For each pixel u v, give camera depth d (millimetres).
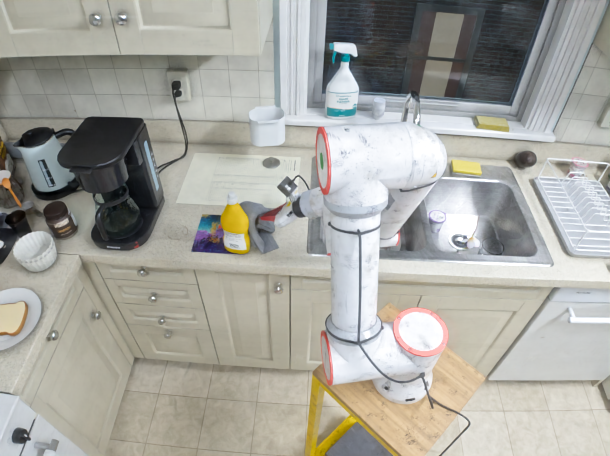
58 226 1284
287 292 1464
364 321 815
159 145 1704
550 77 1430
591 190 1564
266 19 1202
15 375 1003
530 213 1462
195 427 1798
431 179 735
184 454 1715
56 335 1212
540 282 1272
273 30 1393
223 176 1568
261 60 1464
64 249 1304
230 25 1069
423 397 986
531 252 1379
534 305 1454
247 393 1916
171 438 1760
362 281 777
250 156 1658
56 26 1085
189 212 1433
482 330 1585
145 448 1724
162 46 1115
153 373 1968
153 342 1801
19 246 1231
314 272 1289
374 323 840
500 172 1626
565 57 1366
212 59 1469
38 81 1548
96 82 1547
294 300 1496
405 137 686
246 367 2006
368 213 714
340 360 839
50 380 1231
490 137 1622
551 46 1398
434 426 937
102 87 1562
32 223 1381
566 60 1377
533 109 1538
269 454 1728
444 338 862
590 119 1537
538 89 1494
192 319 1637
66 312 1321
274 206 1460
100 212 1179
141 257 1290
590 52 1352
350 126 700
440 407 969
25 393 1111
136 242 1292
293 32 1379
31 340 1075
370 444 1532
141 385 1923
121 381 1758
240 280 1433
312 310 1549
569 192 1551
